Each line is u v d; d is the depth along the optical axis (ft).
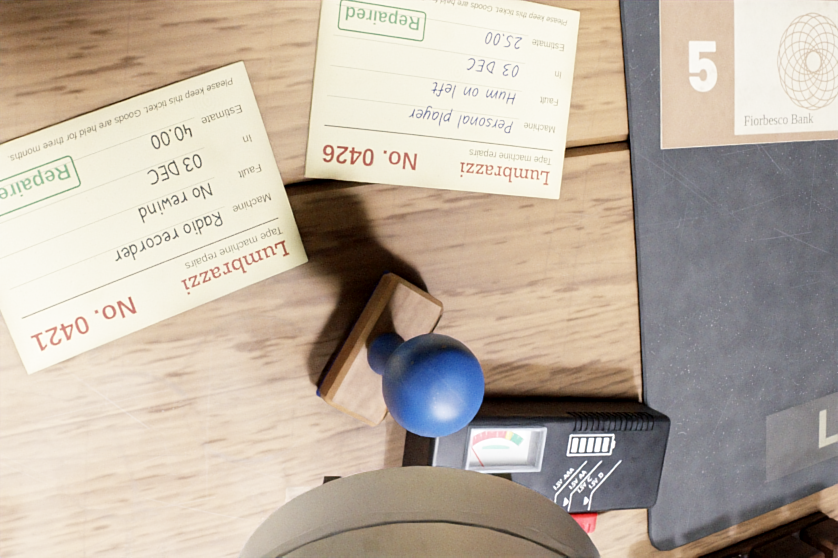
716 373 1.400
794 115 1.375
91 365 1.043
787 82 1.359
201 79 1.034
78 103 0.988
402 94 1.132
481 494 0.563
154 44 1.010
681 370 1.371
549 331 1.277
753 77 1.331
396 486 0.566
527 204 1.231
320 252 1.130
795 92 1.368
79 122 0.989
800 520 1.538
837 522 1.515
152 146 1.025
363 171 1.129
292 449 1.158
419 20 1.124
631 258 1.311
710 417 1.410
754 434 1.455
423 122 1.149
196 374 1.094
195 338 1.086
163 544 1.112
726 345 1.398
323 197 1.119
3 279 0.984
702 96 1.300
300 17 1.069
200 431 1.107
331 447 1.179
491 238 1.218
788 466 1.499
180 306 1.069
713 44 1.293
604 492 1.261
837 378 1.512
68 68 0.978
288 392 1.144
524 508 0.561
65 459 1.048
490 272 1.226
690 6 1.267
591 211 1.272
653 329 1.337
